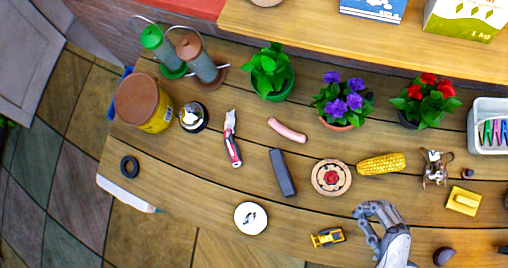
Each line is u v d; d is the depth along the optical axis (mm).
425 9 529
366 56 479
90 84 1465
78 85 1433
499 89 922
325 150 768
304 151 757
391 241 393
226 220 611
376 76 912
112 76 1544
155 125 648
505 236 672
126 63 1524
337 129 716
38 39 1261
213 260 1108
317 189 688
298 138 753
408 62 479
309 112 821
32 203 826
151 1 705
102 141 1294
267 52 698
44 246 693
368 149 786
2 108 852
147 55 819
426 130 837
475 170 782
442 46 504
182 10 713
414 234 665
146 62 805
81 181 1098
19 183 845
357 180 734
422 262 621
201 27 878
